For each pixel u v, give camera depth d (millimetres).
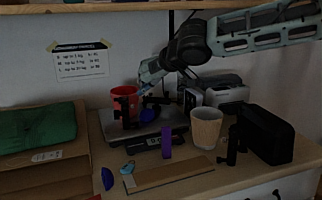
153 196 590
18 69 910
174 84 1150
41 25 886
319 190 1620
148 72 637
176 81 1148
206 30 528
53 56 932
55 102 962
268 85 1347
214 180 638
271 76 1331
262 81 1323
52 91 978
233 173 662
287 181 717
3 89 916
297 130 1559
